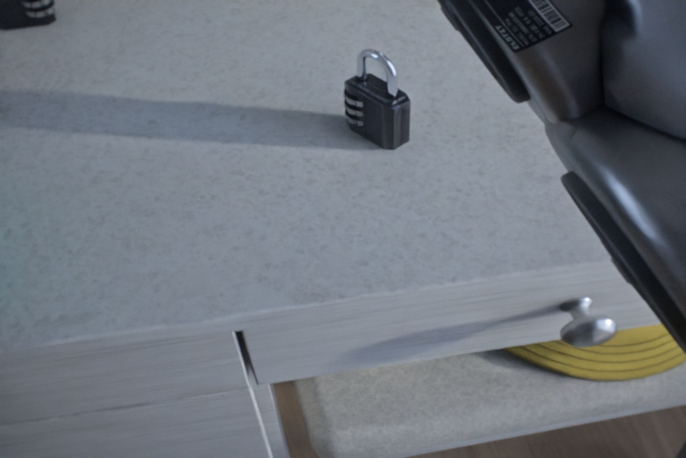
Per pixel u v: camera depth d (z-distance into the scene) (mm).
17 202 629
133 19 744
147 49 721
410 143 653
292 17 741
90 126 671
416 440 844
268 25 735
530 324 677
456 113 670
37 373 618
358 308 584
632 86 172
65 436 709
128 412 692
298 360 665
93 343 567
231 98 685
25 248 604
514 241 598
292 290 579
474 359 875
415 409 845
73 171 645
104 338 564
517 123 662
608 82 177
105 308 574
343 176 636
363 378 866
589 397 853
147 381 654
